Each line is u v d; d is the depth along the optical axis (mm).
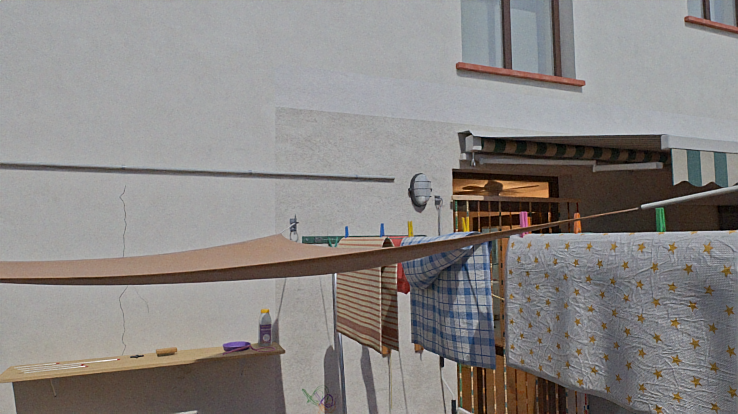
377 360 2940
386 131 3068
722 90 4388
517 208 3584
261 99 2778
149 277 771
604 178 3759
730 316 747
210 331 2589
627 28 3970
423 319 1681
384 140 3059
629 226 3826
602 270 960
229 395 2603
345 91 2980
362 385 2893
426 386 3054
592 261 983
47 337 2309
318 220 2859
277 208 2771
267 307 2711
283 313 2743
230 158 2690
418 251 714
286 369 2728
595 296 981
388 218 3033
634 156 3700
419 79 3186
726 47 4453
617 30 3924
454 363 3142
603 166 2657
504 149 3248
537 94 3560
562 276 1053
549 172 3553
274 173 2756
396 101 3110
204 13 2689
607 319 954
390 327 1960
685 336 813
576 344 1013
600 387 971
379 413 2922
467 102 3319
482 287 1415
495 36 3938
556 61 3838
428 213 3144
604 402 3405
